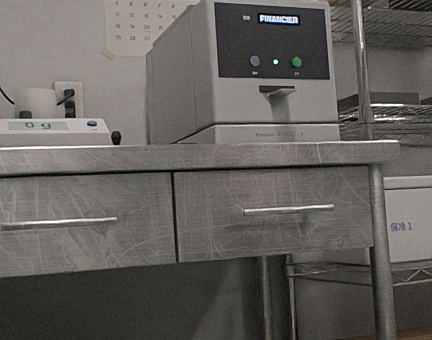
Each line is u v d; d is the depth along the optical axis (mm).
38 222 979
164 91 1530
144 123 1729
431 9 1797
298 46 1322
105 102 1697
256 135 1270
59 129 1104
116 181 1070
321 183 1205
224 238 1127
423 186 1605
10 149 995
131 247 1068
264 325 1723
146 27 1756
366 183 1239
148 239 1080
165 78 1520
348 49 1977
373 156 1224
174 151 1087
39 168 1007
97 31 1708
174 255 1093
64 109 1650
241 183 1148
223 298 1759
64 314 1609
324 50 1342
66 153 1024
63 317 1607
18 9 1642
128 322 1663
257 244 1148
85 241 1043
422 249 1585
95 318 1635
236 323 1765
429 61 2080
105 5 1722
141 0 1759
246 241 1141
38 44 1651
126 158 1057
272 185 1169
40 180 1028
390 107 1484
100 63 1703
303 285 1847
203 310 1736
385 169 1982
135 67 1735
